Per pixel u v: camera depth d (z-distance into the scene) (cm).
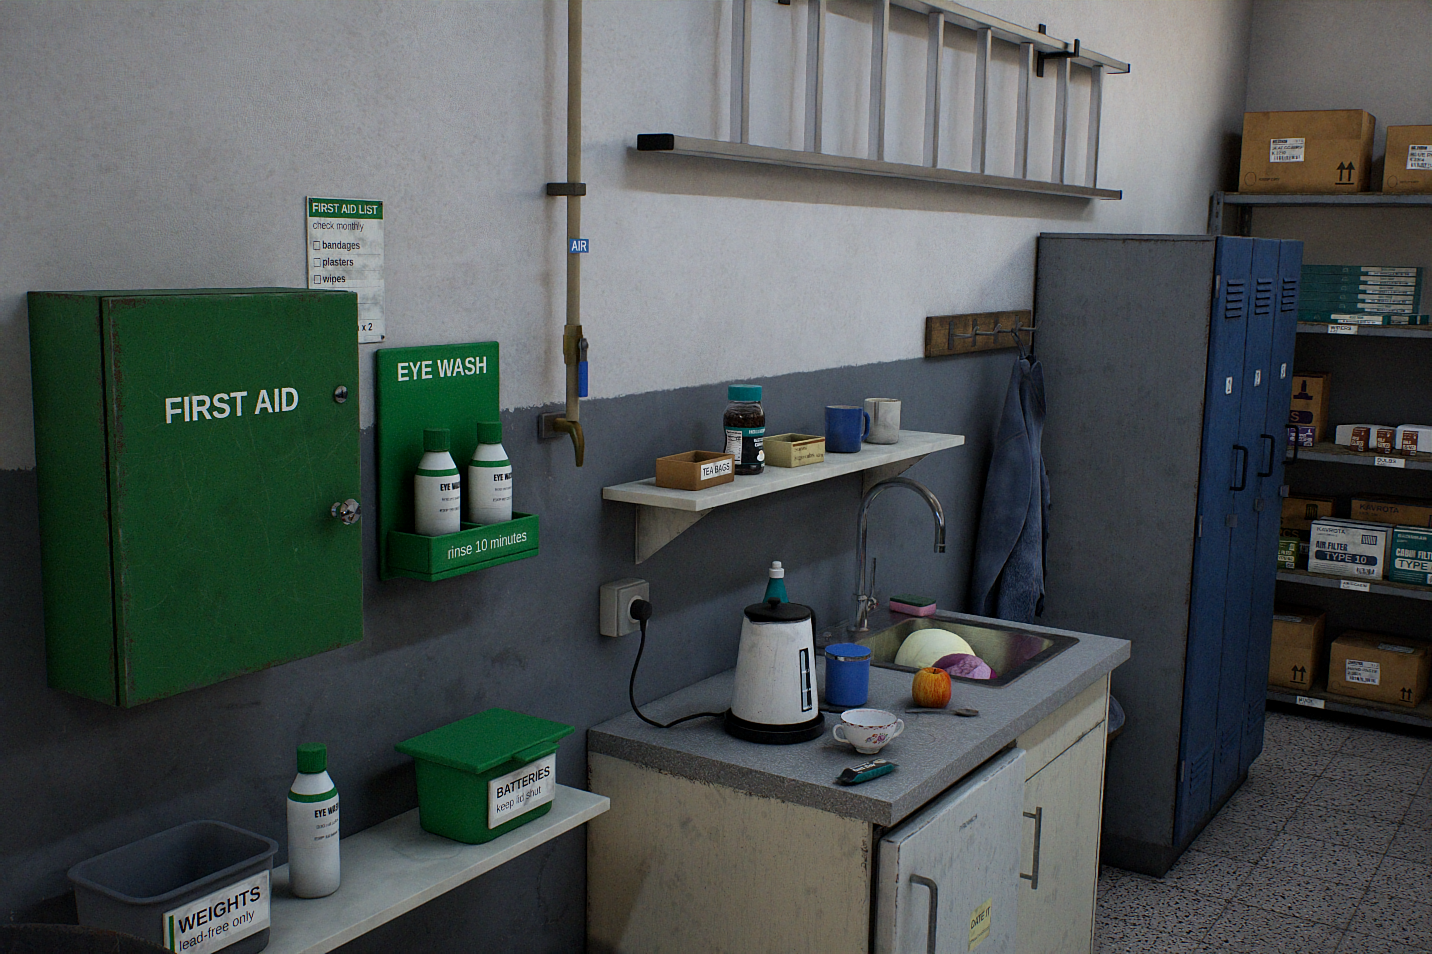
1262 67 594.0
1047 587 432.6
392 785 224.9
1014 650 336.7
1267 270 439.1
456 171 222.9
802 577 326.8
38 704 173.6
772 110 296.4
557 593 254.0
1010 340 408.9
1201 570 410.5
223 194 188.1
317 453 185.7
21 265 166.3
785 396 312.4
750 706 260.2
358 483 192.1
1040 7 407.6
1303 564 580.4
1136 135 487.7
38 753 174.3
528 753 216.4
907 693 289.5
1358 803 486.3
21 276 166.4
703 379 285.4
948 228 372.1
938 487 383.2
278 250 196.3
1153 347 407.4
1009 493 393.9
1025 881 301.3
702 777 252.1
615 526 266.2
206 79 184.2
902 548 368.7
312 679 209.1
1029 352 427.2
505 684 244.9
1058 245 418.5
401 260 215.2
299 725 208.0
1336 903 411.0
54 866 177.6
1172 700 416.4
